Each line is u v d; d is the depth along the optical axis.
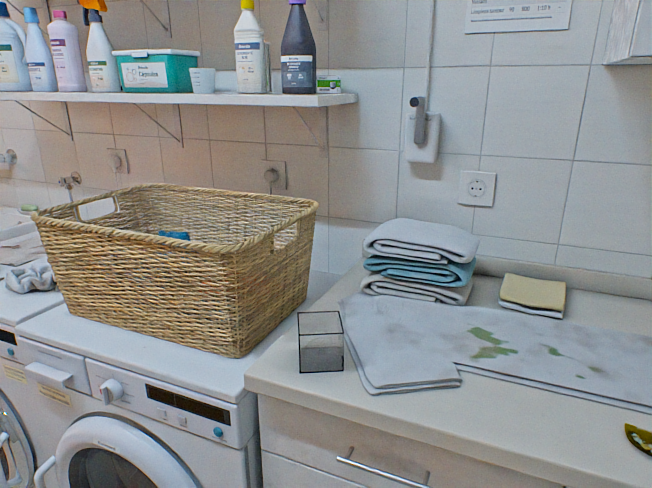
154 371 0.873
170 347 0.946
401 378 0.747
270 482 0.885
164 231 1.230
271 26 1.211
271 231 0.879
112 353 0.925
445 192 1.162
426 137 1.094
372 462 0.763
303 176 1.312
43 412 1.098
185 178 1.490
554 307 0.944
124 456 0.924
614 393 0.712
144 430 0.965
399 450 0.732
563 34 0.959
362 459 0.770
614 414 0.681
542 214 1.085
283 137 1.299
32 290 1.206
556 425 0.659
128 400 0.933
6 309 1.105
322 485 0.829
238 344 0.889
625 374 0.757
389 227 1.038
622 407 0.693
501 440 0.632
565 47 0.964
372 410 0.692
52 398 1.059
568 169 1.033
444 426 0.657
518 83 1.020
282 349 0.847
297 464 0.838
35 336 1.003
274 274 0.940
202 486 0.943
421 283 1.011
